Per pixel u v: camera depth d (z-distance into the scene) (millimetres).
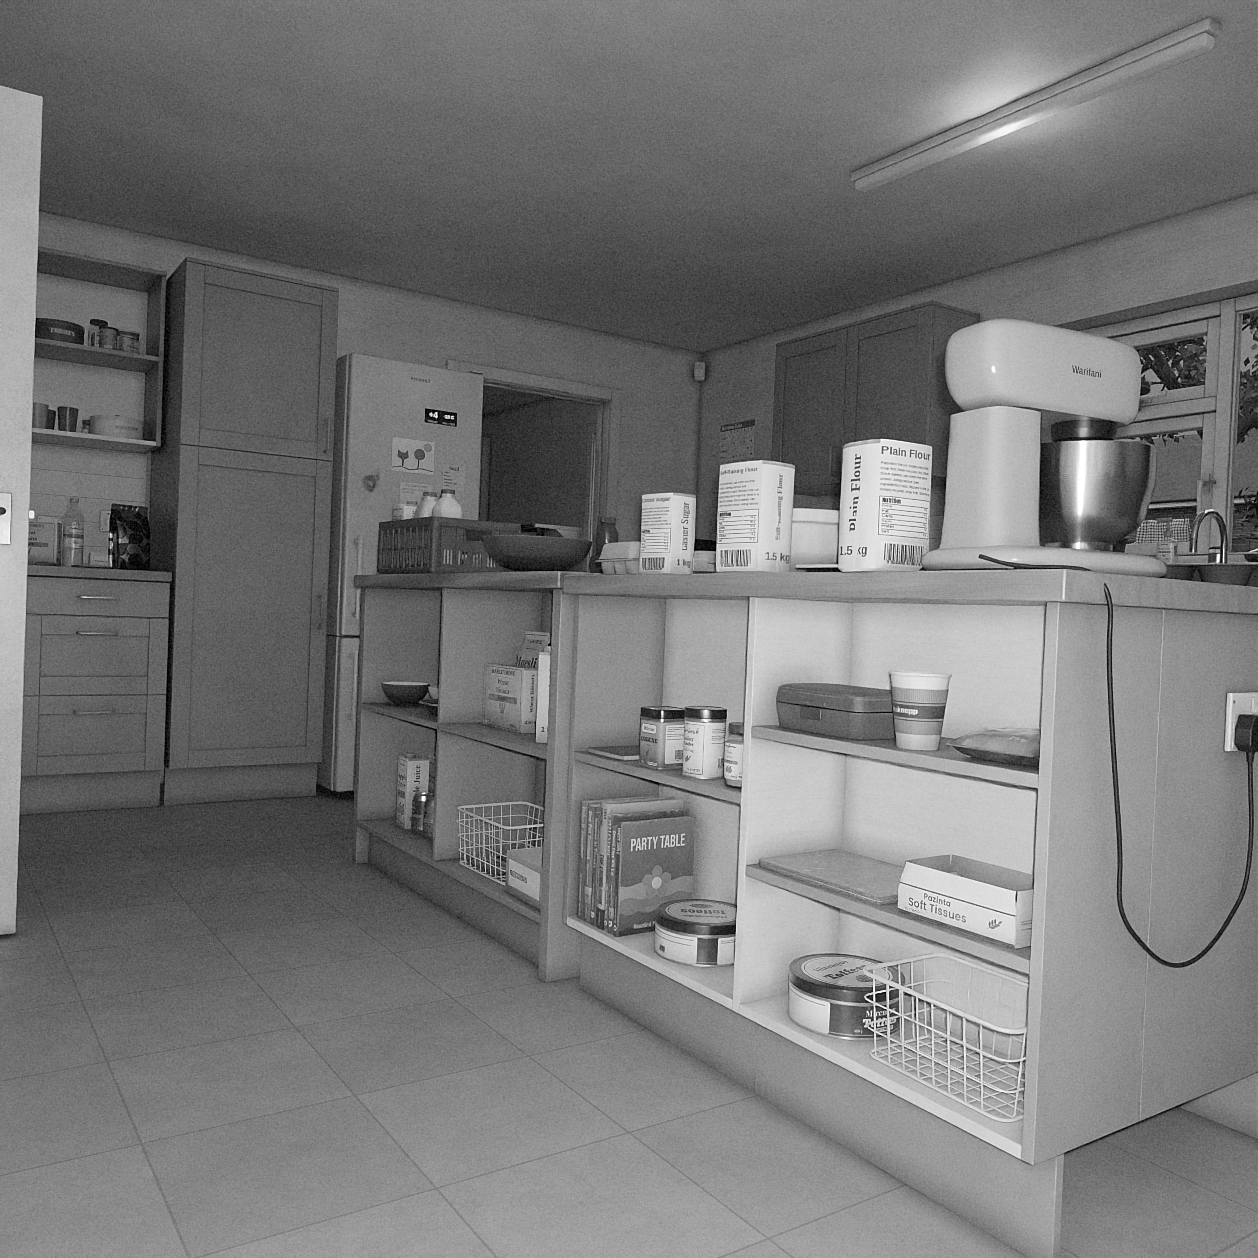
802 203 3905
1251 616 1597
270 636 4307
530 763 3012
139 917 2709
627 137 3421
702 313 5378
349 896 2980
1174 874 1501
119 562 4198
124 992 2197
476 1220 1432
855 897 1622
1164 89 2984
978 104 3112
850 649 1932
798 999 1725
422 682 3383
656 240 4354
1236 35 2701
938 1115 1462
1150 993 1477
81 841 3505
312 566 4390
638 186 3810
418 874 3043
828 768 1911
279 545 4315
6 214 2460
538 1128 1692
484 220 4206
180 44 2954
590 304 5300
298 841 3632
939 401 4456
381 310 5115
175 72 3114
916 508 1584
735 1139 1682
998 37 2754
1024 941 1402
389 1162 1571
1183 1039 1529
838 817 1929
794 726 1763
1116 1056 1435
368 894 3008
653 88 3095
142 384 4529
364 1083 1826
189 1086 1789
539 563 2690
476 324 5395
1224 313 3867
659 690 2403
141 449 4417
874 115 3205
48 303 4324
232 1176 1516
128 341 4253
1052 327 1474
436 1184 1517
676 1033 2037
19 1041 1939
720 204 3946
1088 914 1387
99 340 4214
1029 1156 1343
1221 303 3879
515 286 5053
